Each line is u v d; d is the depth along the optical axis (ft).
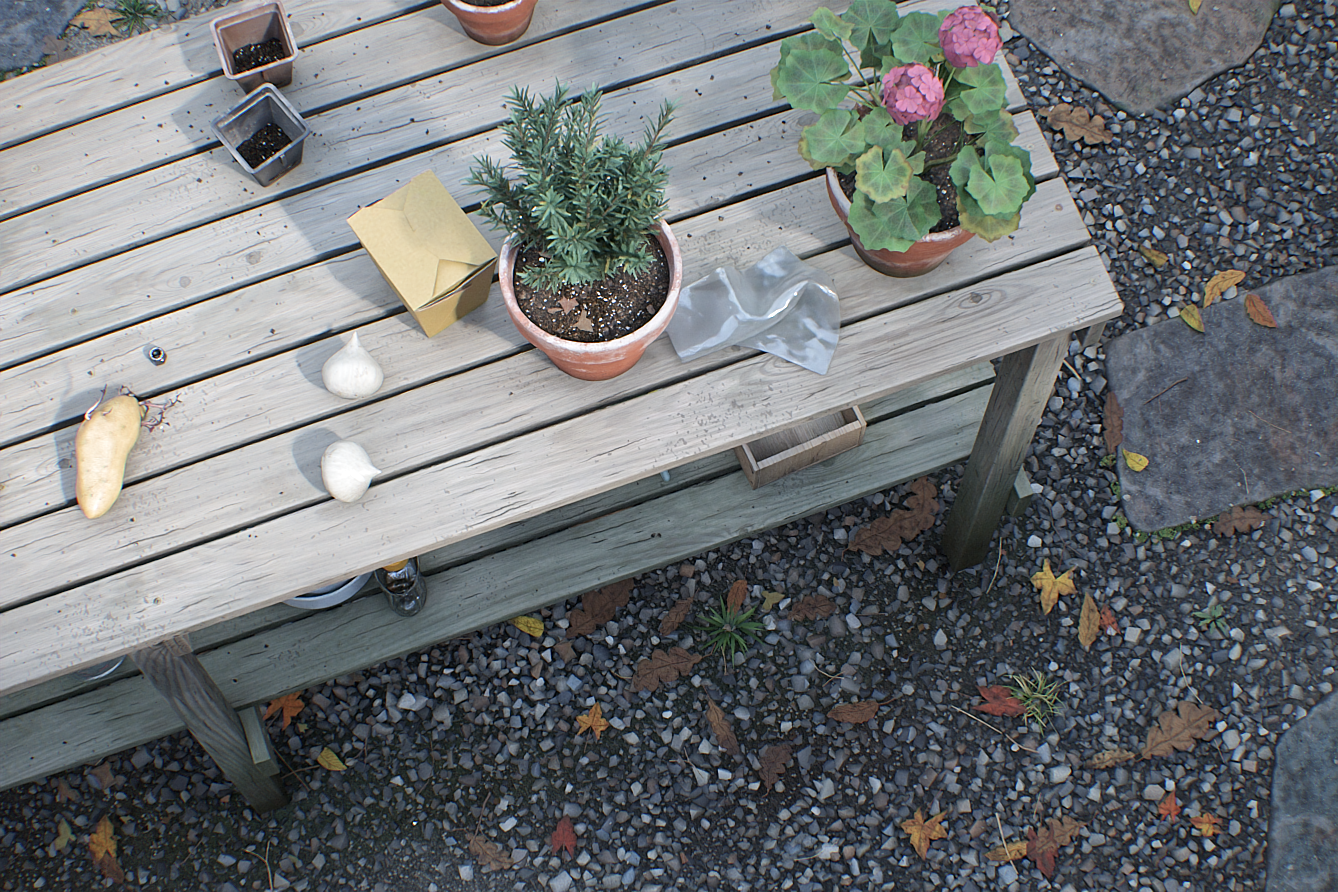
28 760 8.139
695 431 6.824
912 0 7.341
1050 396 9.708
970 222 6.400
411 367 6.895
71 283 6.994
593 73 7.243
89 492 6.617
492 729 9.216
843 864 9.029
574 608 9.387
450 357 6.906
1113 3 10.358
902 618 9.370
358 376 6.710
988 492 8.519
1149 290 9.883
